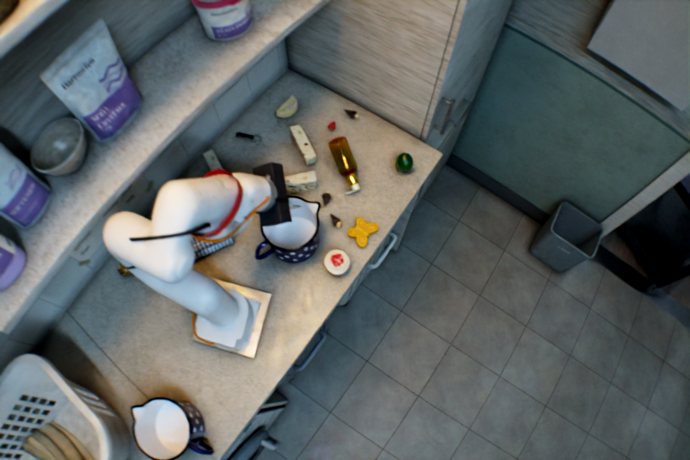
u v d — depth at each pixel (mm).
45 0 375
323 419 1748
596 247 1757
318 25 1104
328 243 1109
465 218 2160
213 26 781
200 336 917
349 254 1097
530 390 1796
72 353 964
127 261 597
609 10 969
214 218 646
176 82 775
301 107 1296
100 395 924
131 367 959
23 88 601
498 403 1775
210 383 953
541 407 1760
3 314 573
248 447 1190
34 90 626
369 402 1782
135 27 755
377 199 1164
